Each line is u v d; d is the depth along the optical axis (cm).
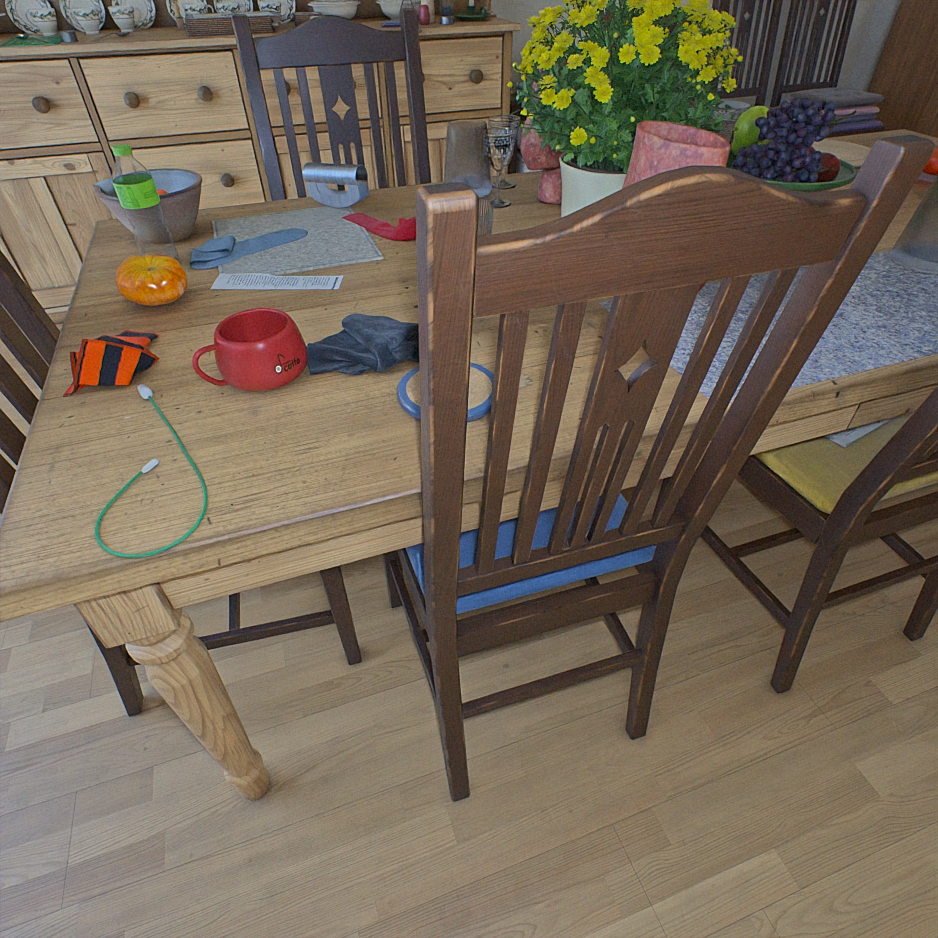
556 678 102.8
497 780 115.2
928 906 99.8
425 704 126.7
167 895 101.6
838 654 134.9
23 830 109.2
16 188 221.1
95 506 64.8
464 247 40.1
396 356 83.0
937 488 175.1
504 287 44.2
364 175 131.3
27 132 211.3
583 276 45.7
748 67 320.7
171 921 98.9
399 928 98.0
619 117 91.0
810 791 113.3
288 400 79.5
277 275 109.2
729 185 43.6
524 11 279.8
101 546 60.1
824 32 335.2
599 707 125.9
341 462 70.0
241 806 112.0
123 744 120.8
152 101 217.5
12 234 229.7
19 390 95.5
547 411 57.4
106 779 115.8
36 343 107.8
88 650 136.9
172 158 230.6
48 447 72.4
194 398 80.0
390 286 105.4
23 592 57.0
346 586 150.0
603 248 44.3
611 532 83.0
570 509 72.7
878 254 114.3
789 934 97.1
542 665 133.3
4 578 57.5
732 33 307.8
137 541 61.0
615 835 108.0
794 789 113.6
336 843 107.3
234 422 75.9
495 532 71.4
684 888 101.9
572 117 95.0
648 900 100.6
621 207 42.3
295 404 78.8
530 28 285.0
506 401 54.5
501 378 52.0
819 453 114.3
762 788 113.8
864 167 48.8
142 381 83.1
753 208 45.9
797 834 107.9
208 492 66.3
